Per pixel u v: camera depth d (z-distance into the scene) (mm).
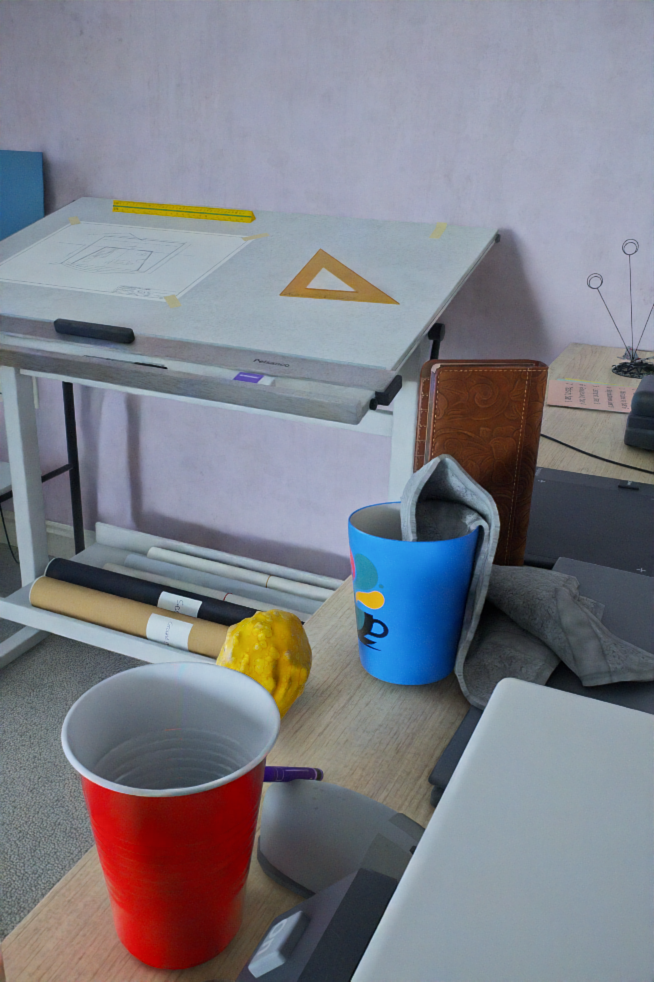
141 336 1366
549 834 262
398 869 440
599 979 218
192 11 1796
